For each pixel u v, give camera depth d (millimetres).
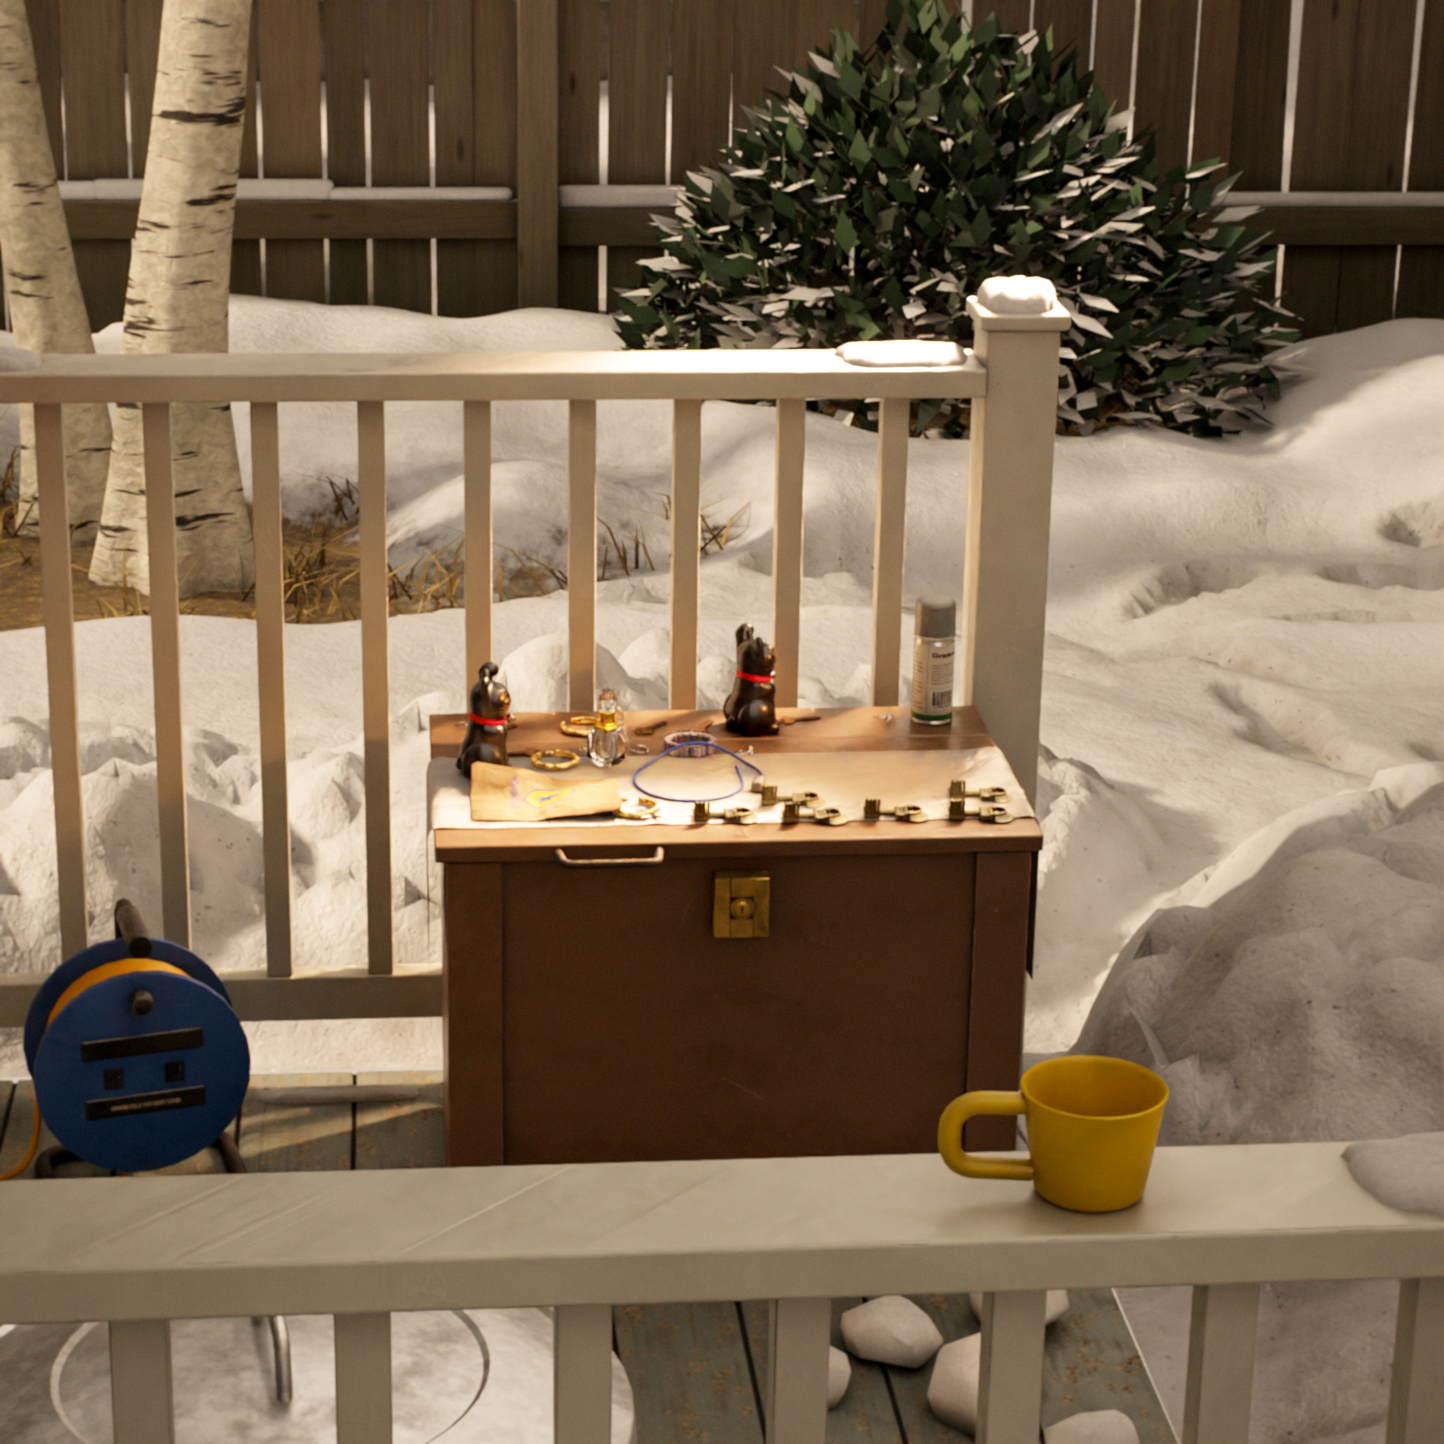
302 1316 2242
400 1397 2161
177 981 3779
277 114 7614
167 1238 1813
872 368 3882
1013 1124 3714
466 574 3948
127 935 3746
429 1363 2205
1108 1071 1902
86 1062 3776
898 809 3640
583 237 7740
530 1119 3662
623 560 6156
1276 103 7843
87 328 6345
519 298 7683
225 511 6085
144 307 5953
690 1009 3637
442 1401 2165
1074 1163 1843
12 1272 1777
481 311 7815
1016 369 3903
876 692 4048
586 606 3976
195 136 5840
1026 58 7751
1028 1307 1889
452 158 7690
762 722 3880
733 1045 3657
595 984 3616
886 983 3651
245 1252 1799
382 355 3904
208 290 5941
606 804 3618
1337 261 7981
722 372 3859
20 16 6207
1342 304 8016
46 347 6309
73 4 7495
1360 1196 1885
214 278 5941
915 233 7815
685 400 3905
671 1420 3413
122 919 3788
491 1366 2209
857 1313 3541
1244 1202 1876
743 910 3576
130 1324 1837
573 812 3609
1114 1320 3628
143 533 6070
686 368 3866
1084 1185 1848
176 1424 2124
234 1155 3929
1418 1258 1859
